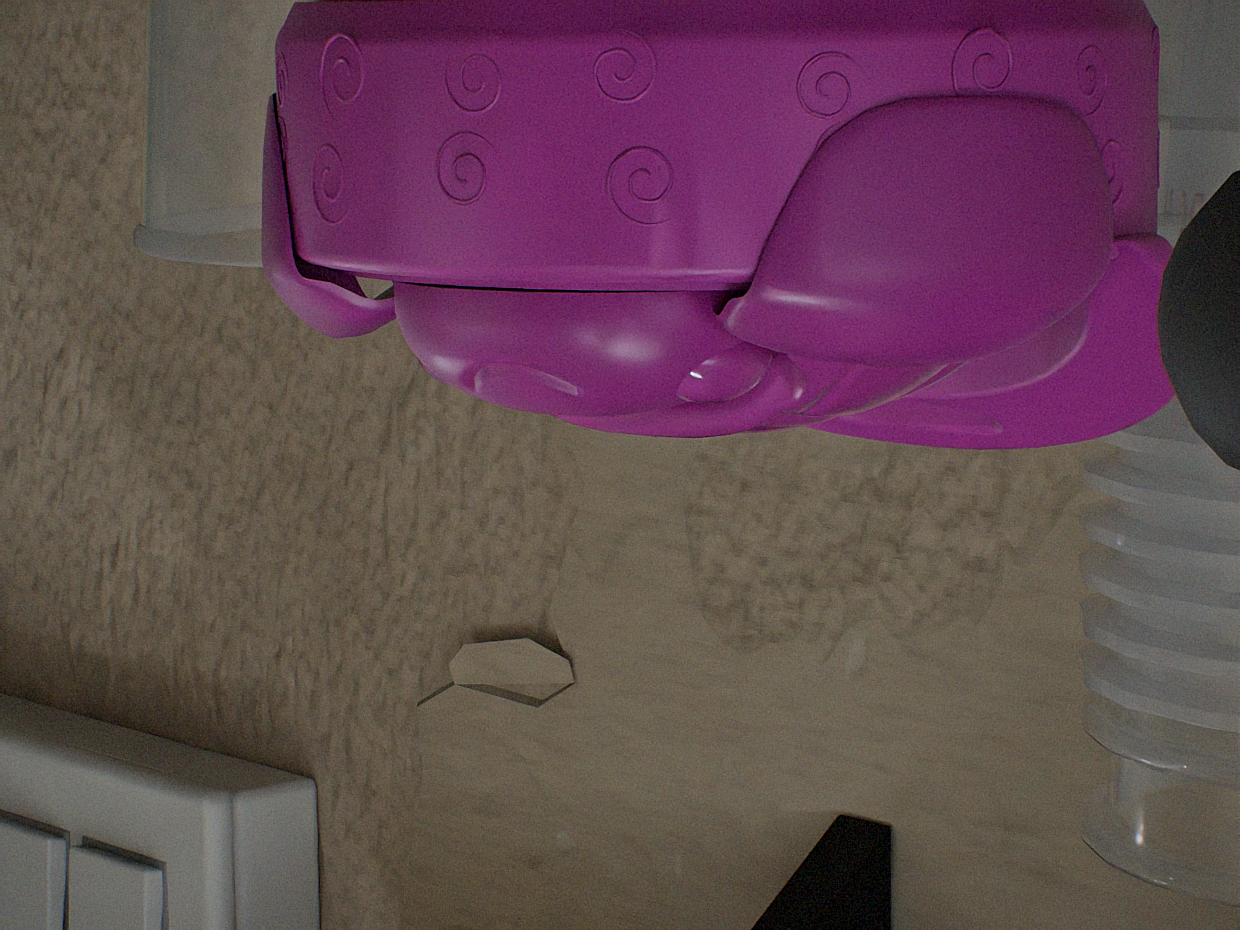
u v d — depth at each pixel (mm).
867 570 692
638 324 293
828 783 707
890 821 694
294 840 842
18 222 927
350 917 842
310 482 837
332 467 830
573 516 763
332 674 838
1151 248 307
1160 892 642
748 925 730
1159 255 309
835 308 286
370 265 300
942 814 683
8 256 933
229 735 874
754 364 300
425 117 293
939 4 289
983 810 674
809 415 316
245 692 867
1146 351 327
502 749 787
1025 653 662
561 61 286
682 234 286
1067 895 660
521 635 781
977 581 669
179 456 879
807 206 285
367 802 832
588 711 763
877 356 292
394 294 310
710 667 731
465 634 797
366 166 299
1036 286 294
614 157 286
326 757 843
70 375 915
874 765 696
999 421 357
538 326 294
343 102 300
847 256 285
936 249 288
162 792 837
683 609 736
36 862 874
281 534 849
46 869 870
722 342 297
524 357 296
